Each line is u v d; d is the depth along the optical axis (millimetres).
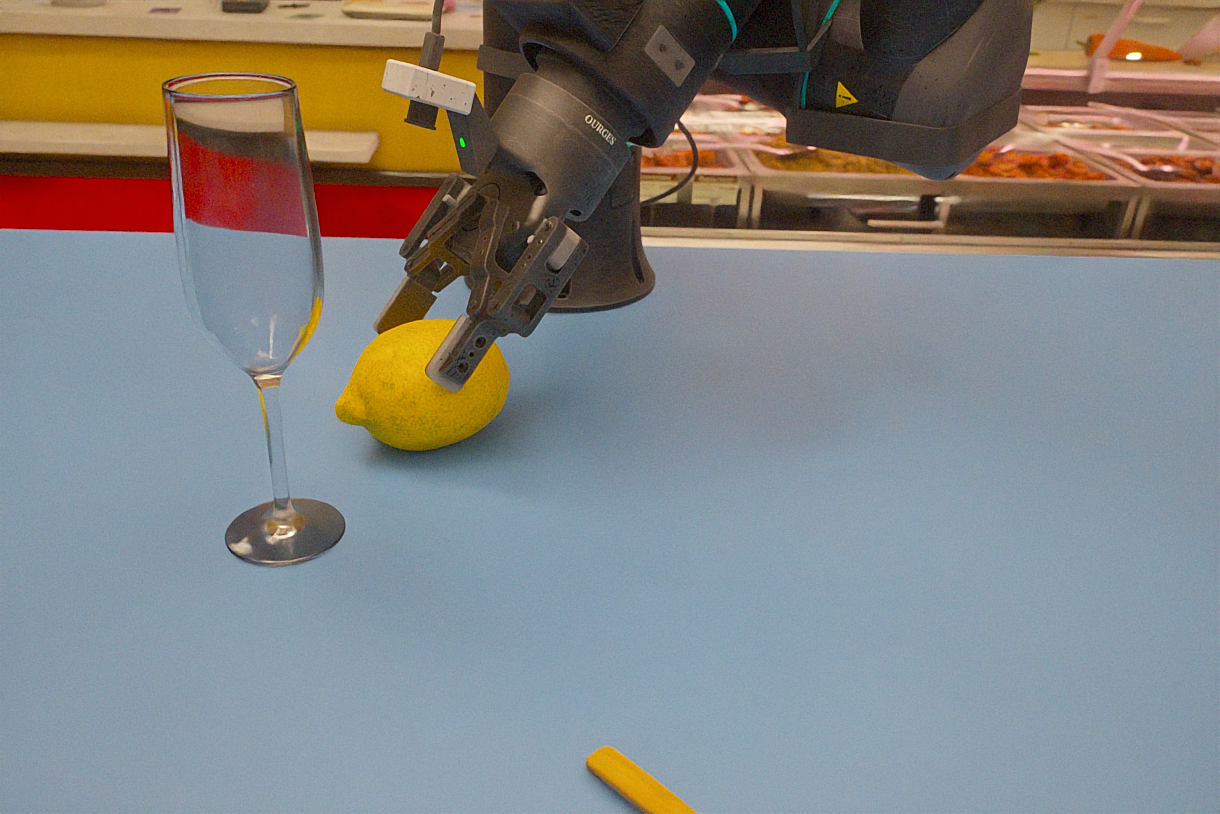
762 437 616
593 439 605
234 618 448
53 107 2069
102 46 2019
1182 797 381
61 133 1999
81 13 1964
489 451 588
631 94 525
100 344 694
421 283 598
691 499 551
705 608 468
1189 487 585
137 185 2145
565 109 530
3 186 2134
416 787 370
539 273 513
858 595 482
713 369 700
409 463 572
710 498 553
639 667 431
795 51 567
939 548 519
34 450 568
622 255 793
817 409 653
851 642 451
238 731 390
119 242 880
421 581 477
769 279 866
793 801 371
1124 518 552
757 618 464
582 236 768
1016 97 594
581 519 529
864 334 767
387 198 2182
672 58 530
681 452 596
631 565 495
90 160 2123
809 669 435
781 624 460
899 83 554
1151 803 378
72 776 368
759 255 921
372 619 452
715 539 518
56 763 373
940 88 542
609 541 513
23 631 435
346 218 2198
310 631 443
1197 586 500
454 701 409
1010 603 481
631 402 650
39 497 526
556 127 530
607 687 420
